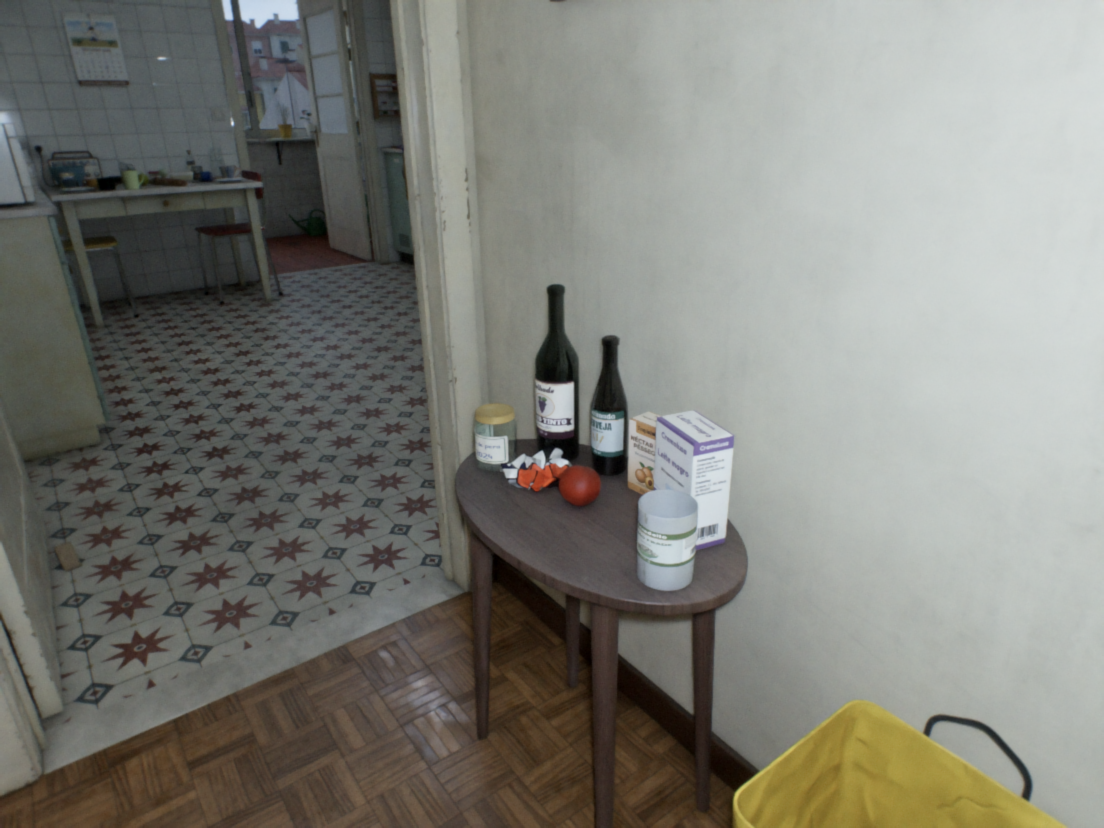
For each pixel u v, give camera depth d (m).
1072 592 0.745
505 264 1.471
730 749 1.256
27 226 2.358
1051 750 0.803
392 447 2.622
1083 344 0.682
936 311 0.787
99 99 4.508
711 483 0.944
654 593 0.892
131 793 1.288
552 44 1.188
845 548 0.962
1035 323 0.711
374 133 5.575
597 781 1.040
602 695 0.979
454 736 1.393
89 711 1.469
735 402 1.056
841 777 0.978
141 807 1.261
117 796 1.282
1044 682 0.791
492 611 1.743
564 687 1.507
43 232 2.388
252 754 1.362
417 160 1.457
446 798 1.267
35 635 1.384
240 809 1.254
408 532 2.082
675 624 1.306
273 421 2.869
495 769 1.321
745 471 1.074
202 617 1.742
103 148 4.596
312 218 7.391
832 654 1.025
